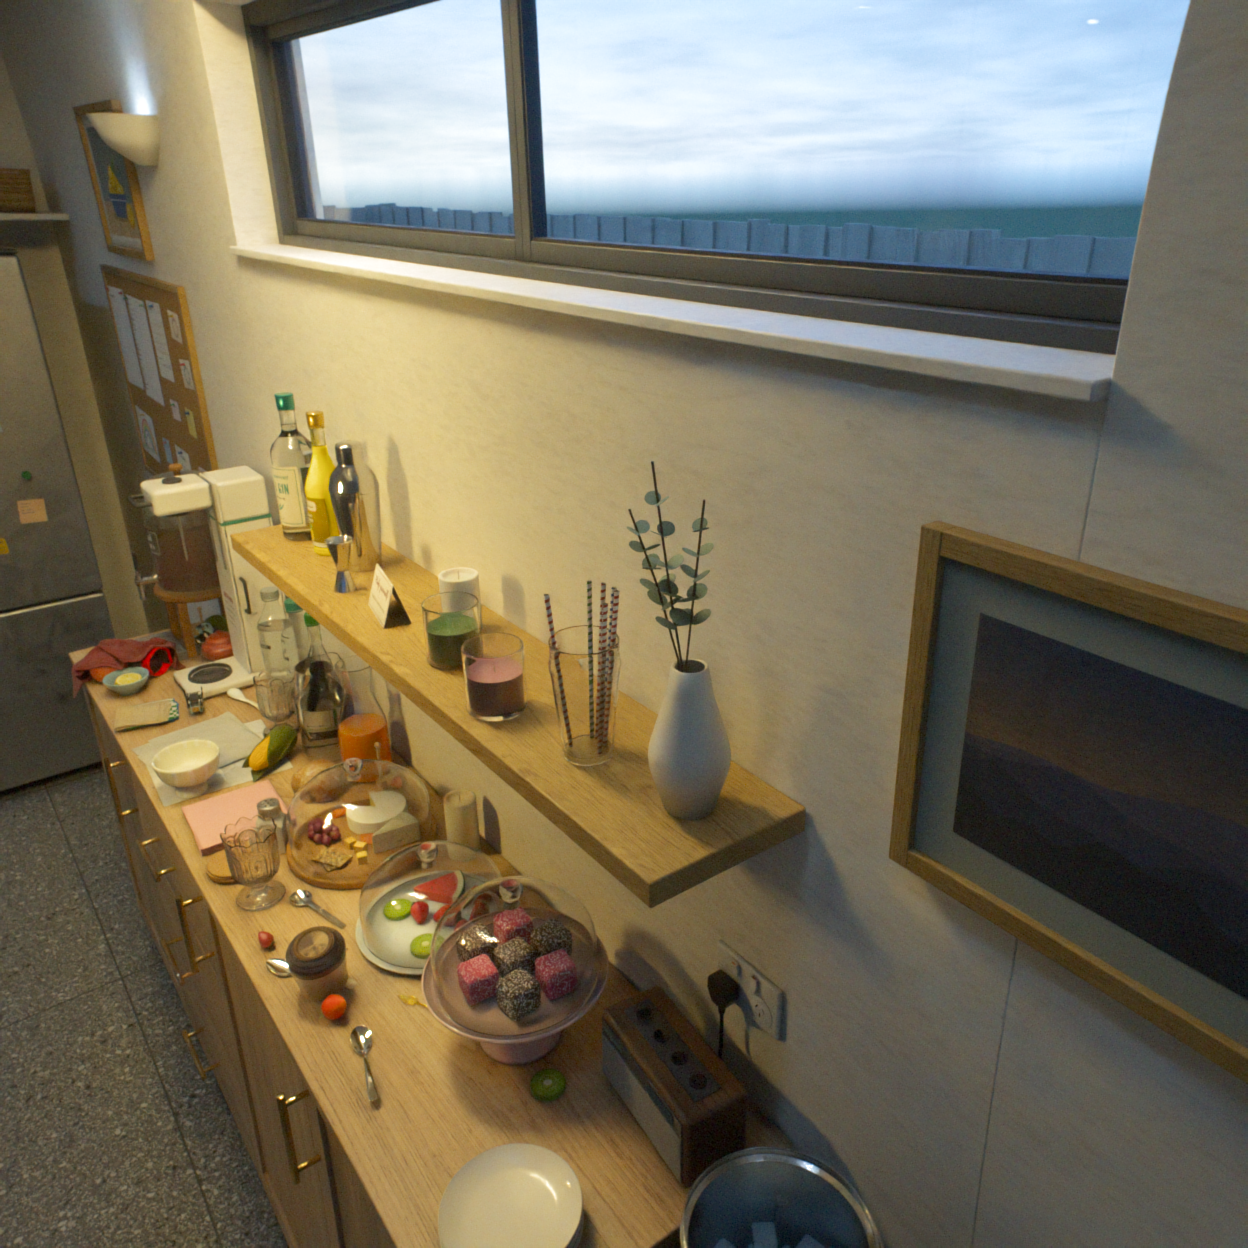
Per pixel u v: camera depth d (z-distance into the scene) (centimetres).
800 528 102.7
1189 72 65.3
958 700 89.9
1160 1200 88.5
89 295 364.4
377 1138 133.2
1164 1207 88.4
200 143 224.1
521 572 154.0
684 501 117.0
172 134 238.4
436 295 153.7
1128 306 71.3
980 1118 103.2
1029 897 89.1
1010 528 83.1
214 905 176.0
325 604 168.4
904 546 92.4
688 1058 129.0
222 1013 207.1
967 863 93.9
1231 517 69.2
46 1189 230.1
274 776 213.0
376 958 161.3
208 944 199.0
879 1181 119.4
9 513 340.6
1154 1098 86.0
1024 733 85.1
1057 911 87.1
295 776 204.1
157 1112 245.6
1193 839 75.5
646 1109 129.5
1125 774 78.6
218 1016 213.4
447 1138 132.9
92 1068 258.2
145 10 229.2
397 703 213.5
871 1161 119.6
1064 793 83.5
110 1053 262.2
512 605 159.2
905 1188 115.8
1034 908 89.0
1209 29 64.1
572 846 163.1
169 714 236.6
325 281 187.2
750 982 128.5
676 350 111.5
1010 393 80.1
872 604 97.3
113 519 425.9
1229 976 76.1
